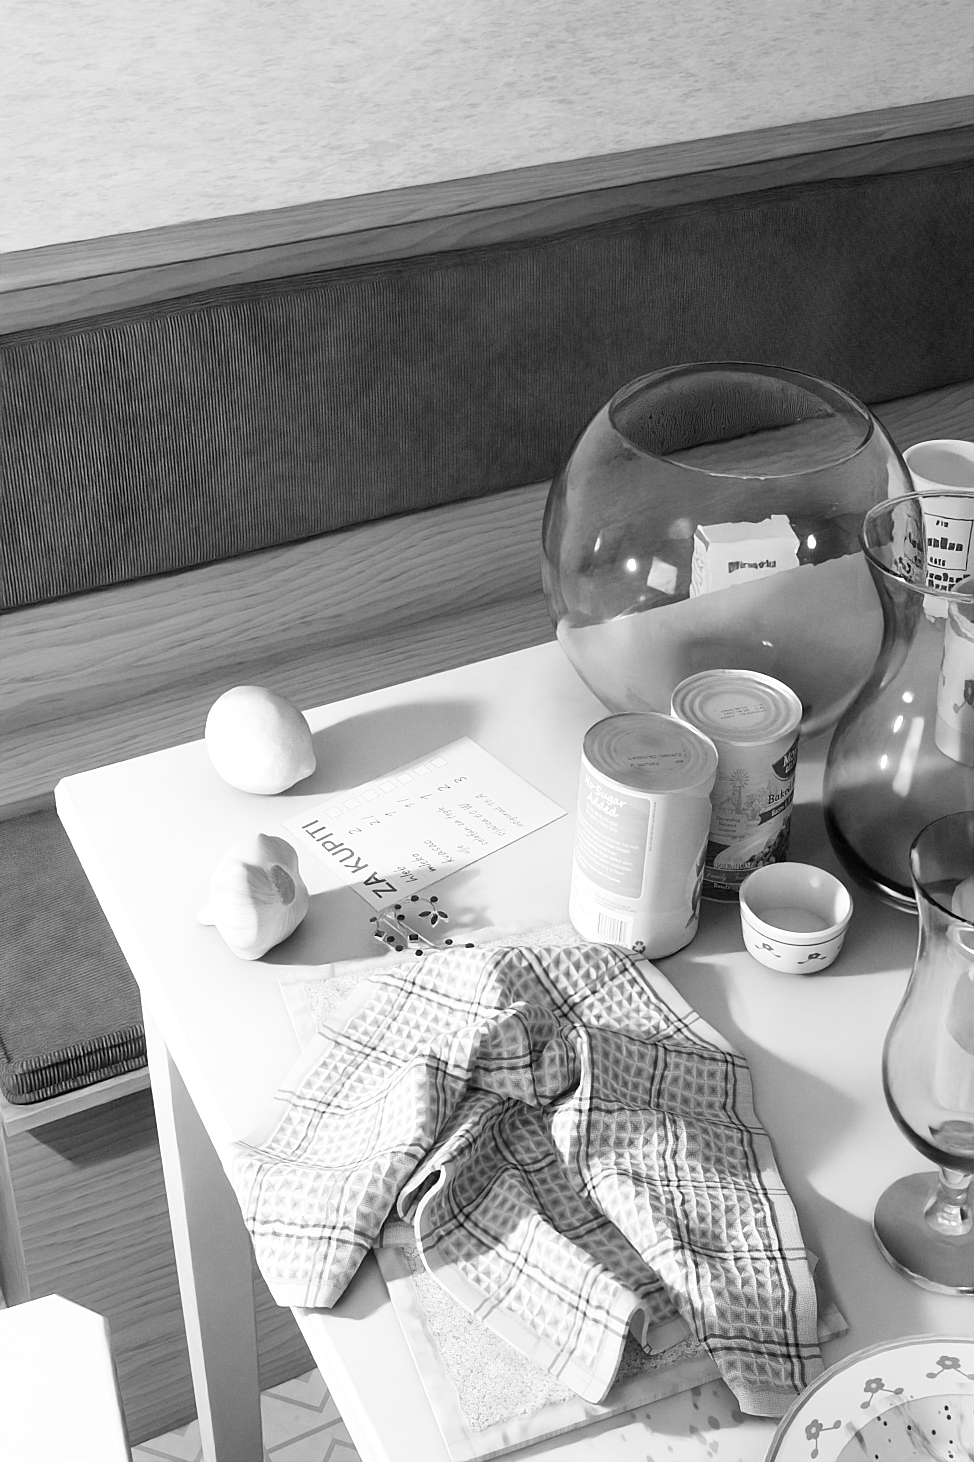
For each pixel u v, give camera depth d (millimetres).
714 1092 923
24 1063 1403
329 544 1843
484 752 1192
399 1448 769
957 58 1973
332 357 1712
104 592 1750
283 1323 1694
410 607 1922
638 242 1812
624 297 1831
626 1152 880
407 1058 950
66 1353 1175
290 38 1625
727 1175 877
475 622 1934
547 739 1205
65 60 1544
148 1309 1606
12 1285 1678
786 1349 799
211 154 1637
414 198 1701
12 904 1563
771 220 1874
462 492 1849
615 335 1845
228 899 992
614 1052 902
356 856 1101
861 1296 833
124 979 1485
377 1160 856
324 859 1099
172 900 1068
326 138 1681
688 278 1856
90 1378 1160
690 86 1835
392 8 1657
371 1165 854
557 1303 809
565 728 1216
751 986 1006
